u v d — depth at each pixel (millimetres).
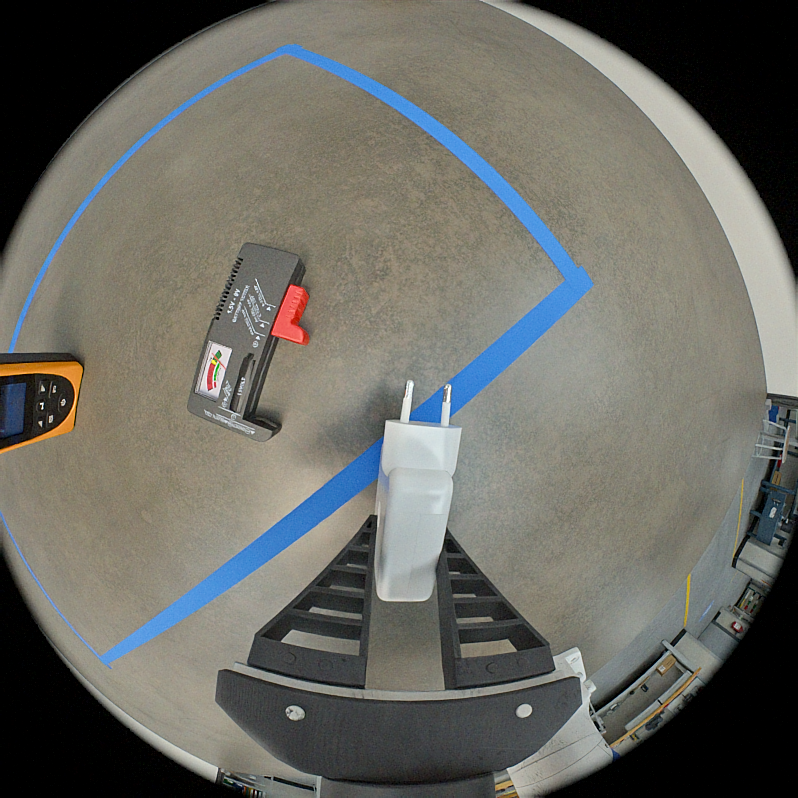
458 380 201
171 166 159
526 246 197
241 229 176
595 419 216
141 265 168
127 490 184
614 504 228
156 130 146
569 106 185
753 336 255
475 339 200
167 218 166
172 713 215
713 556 1581
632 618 263
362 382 196
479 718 53
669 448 233
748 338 251
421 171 184
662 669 1378
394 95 172
